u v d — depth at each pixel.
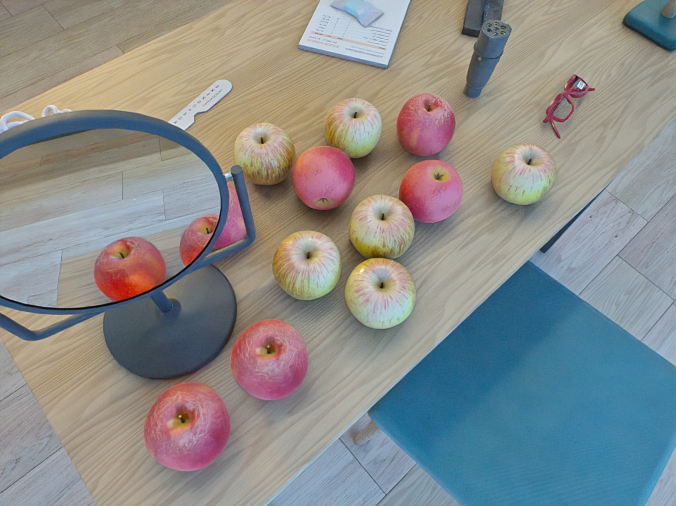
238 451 0.481
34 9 1.915
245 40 0.771
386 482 1.150
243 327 0.543
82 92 0.704
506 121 0.709
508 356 0.826
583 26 0.821
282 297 0.562
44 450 1.155
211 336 0.522
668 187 1.608
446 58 0.769
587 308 0.874
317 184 0.560
